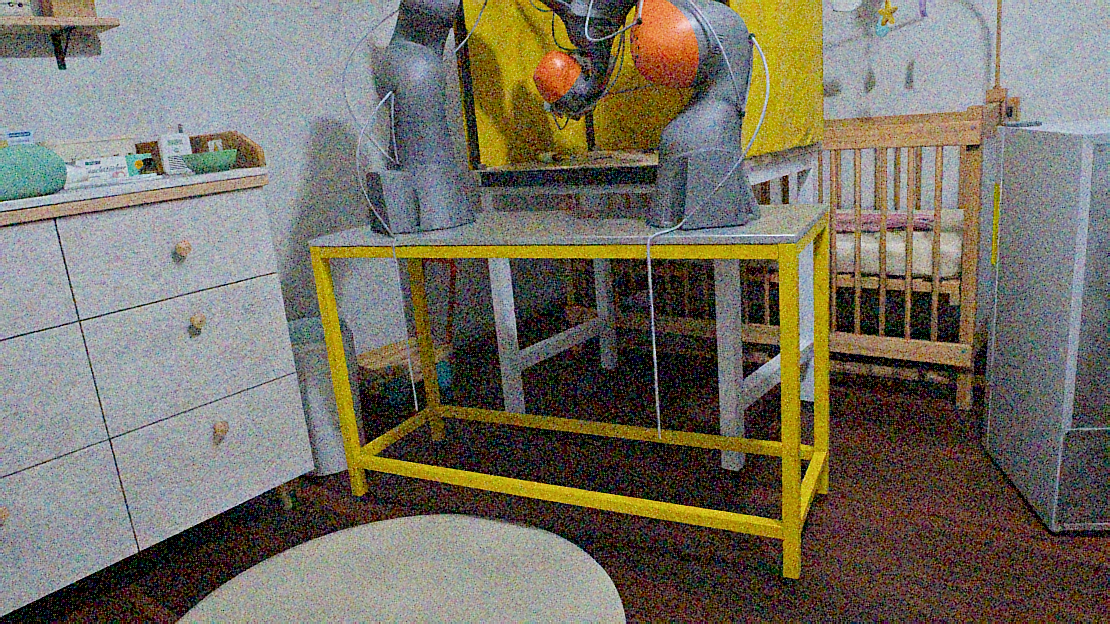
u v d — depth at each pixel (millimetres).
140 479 1704
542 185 2144
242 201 1843
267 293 1917
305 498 2151
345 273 2982
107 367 1630
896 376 2607
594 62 1907
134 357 1673
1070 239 1487
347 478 2253
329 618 1588
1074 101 2560
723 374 1979
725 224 1516
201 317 1756
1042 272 1624
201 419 1808
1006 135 1784
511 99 2464
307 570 1772
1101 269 1468
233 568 1823
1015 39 2621
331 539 1898
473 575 1700
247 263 1868
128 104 2297
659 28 1482
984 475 1916
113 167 1949
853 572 1586
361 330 3066
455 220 1899
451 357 2995
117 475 1664
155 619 1645
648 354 3119
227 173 1792
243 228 1851
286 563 1806
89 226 1577
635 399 2654
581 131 2746
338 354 1992
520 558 1744
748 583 1587
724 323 1939
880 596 1501
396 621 1563
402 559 1789
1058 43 2546
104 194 1582
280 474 1990
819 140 2238
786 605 1505
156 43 2345
